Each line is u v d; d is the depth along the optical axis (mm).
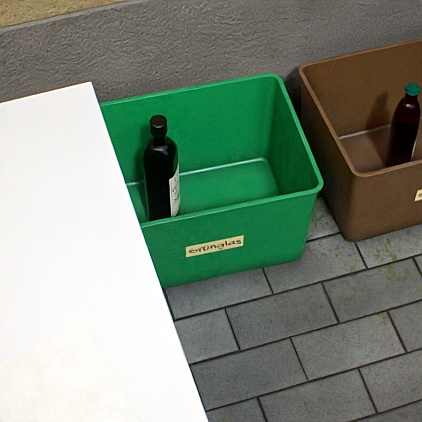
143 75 1926
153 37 1855
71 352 1044
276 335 1882
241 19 1891
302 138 1860
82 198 1168
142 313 1076
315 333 1886
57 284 1095
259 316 1906
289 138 1942
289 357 1854
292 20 1936
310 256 1994
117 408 1006
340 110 2115
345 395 1809
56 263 1112
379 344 1875
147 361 1040
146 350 1048
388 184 1868
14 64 1794
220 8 1851
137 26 1821
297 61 2034
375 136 2185
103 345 1050
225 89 1956
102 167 1198
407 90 1952
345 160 1832
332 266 1980
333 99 2082
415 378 1831
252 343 1870
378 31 2039
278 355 1856
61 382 1022
